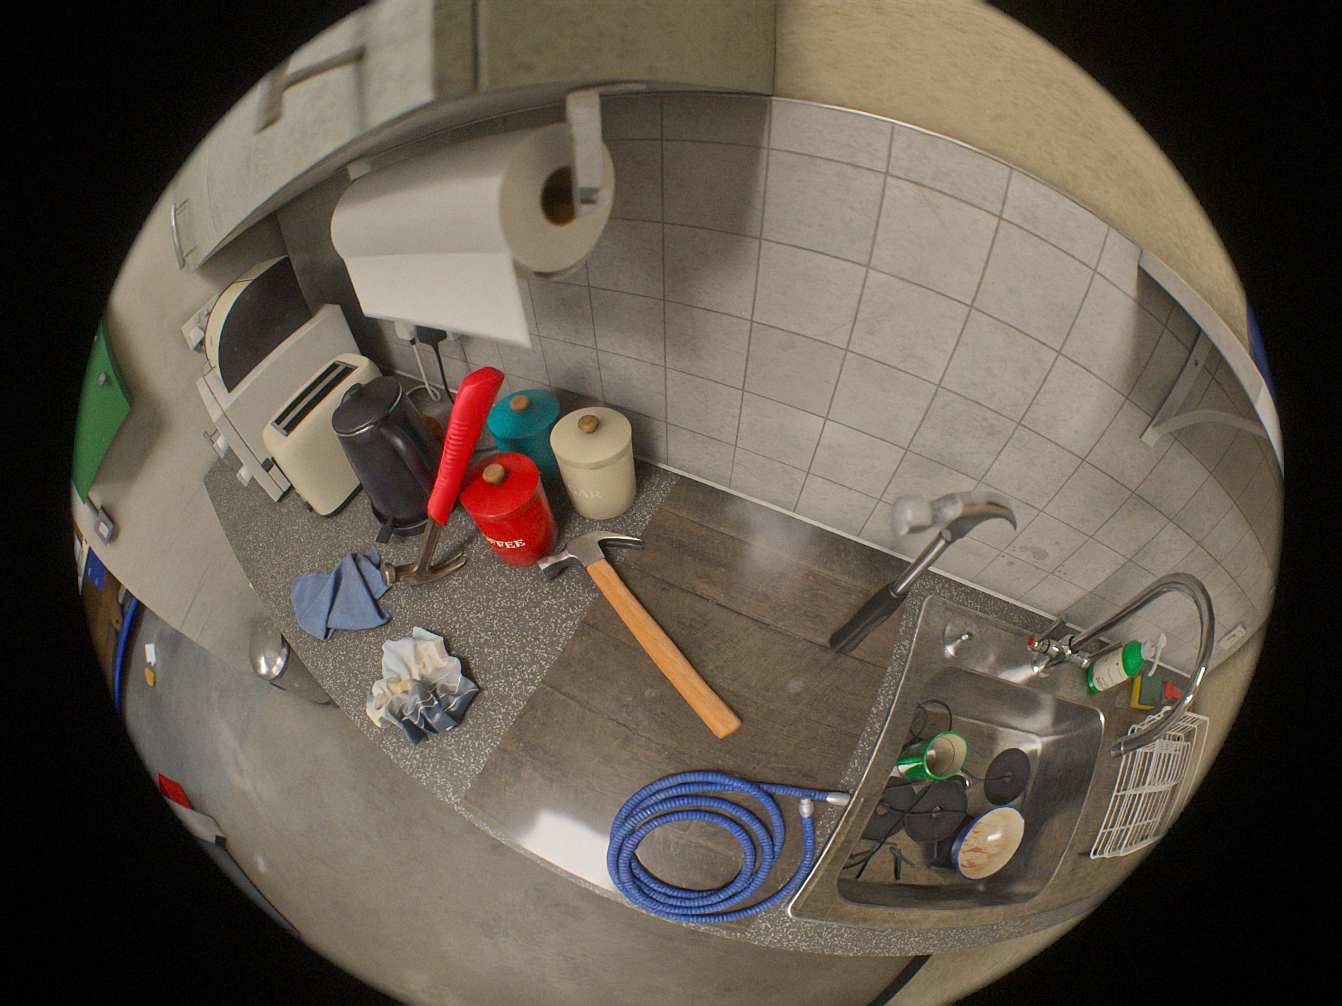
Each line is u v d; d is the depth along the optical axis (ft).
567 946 2.299
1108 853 0.561
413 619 1.776
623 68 0.370
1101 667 1.354
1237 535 0.588
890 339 1.243
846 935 0.867
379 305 0.955
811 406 1.612
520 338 0.825
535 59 0.261
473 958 1.900
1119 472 1.010
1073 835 0.861
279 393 1.891
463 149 0.563
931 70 0.492
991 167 0.639
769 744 1.490
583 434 1.852
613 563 1.992
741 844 1.201
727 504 2.183
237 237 1.710
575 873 1.124
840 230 1.042
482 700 1.575
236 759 2.785
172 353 1.572
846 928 0.895
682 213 1.214
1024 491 1.350
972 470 1.432
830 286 1.207
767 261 1.237
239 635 3.048
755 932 0.939
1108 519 1.159
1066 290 0.766
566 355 2.001
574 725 1.535
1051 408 1.063
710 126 0.918
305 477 1.818
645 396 1.987
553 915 2.588
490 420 1.933
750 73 0.624
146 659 2.962
